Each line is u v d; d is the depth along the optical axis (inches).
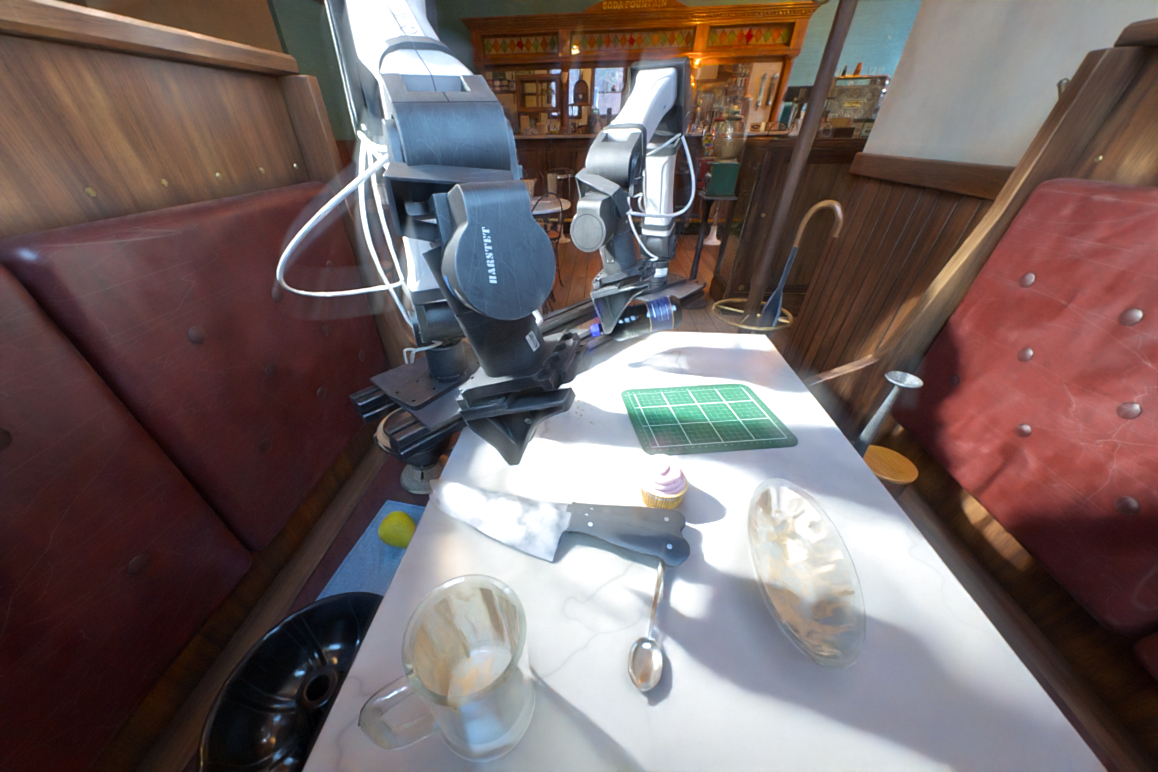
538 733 11.87
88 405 15.88
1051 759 11.21
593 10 219.57
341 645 23.80
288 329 26.12
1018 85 31.22
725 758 11.34
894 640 13.85
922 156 40.18
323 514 33.92
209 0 152.55
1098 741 20.78
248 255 22.81
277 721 20.78
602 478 20.47
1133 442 19.89
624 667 13.29
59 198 16.36
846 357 50.15
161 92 19.91
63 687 15.58
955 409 29.61
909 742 11.57
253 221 23.02
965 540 30.63
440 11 233.88
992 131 33.10
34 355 14.26
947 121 37.48
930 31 40.03
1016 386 25.47
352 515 32.11
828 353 54.04
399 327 37.61
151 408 18.33
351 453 37.77
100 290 16.06
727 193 93.45
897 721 11.98
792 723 11.98
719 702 12.44
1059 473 22.91
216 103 22.76
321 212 12.67
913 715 12.09
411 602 15.23
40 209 15.82
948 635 13.96
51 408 14.79
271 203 24.31
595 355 31.57
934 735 11.69
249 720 20.09
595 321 109.29
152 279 17.93
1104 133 23.50
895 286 42.65
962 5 36.56
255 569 27.30
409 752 11.55
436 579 15.99
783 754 11.39
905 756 11.31
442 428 23.08
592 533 16.79
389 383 25.08
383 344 39.00
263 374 24.32
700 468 20.96
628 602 15.10
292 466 27.15
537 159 183.18
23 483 14.15
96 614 16.52
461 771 11.19
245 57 23.40
